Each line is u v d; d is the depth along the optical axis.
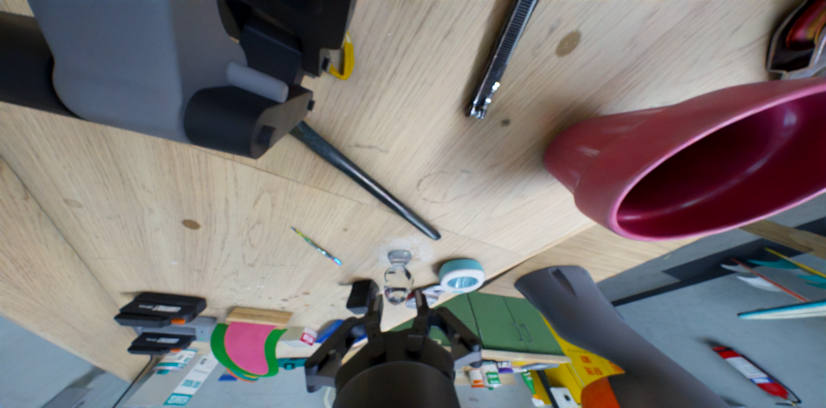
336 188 0.248
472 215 0.291
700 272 2.250
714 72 0.174
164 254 0.331
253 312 0.495
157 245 0.314
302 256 0.349
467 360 0.142
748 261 2.099
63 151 0.202
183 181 0.233
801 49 0.158
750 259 2.076
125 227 0.283
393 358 0.137
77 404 0.507
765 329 1.845
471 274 0.350
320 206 0.268
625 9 0.144
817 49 0.145
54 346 0.414
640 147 0.111
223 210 0.267
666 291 2.448
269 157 0.215
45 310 0.328
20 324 0.314
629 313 2.614
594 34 0.153
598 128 0.157
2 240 0.238
